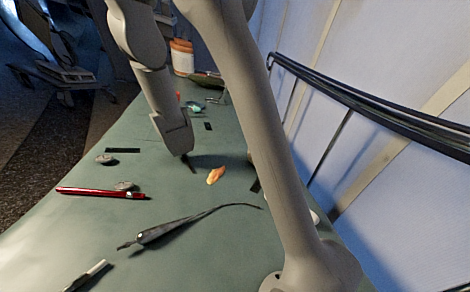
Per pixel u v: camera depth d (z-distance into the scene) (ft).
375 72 1.886
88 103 7.305
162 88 1.251
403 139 1.601
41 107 6.432
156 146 1.863
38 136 5.352
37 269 0.943
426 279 1.497
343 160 2.171
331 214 2.332
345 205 2.122
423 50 1.565
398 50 1.724
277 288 0.648
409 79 1.616
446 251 1.392
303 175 2.969
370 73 1.933
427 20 1.579
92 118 6.571
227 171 1.760
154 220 1.208
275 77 4.229
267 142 0.593
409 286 1.595
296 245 0.647
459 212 1.332
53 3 19.483
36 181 4.247
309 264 0.643
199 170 1.693
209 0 0.522
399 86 1.675
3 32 10.557
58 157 4.884
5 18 12.242
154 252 1.052
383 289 1.780
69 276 0.931
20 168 4.450
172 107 1.363
